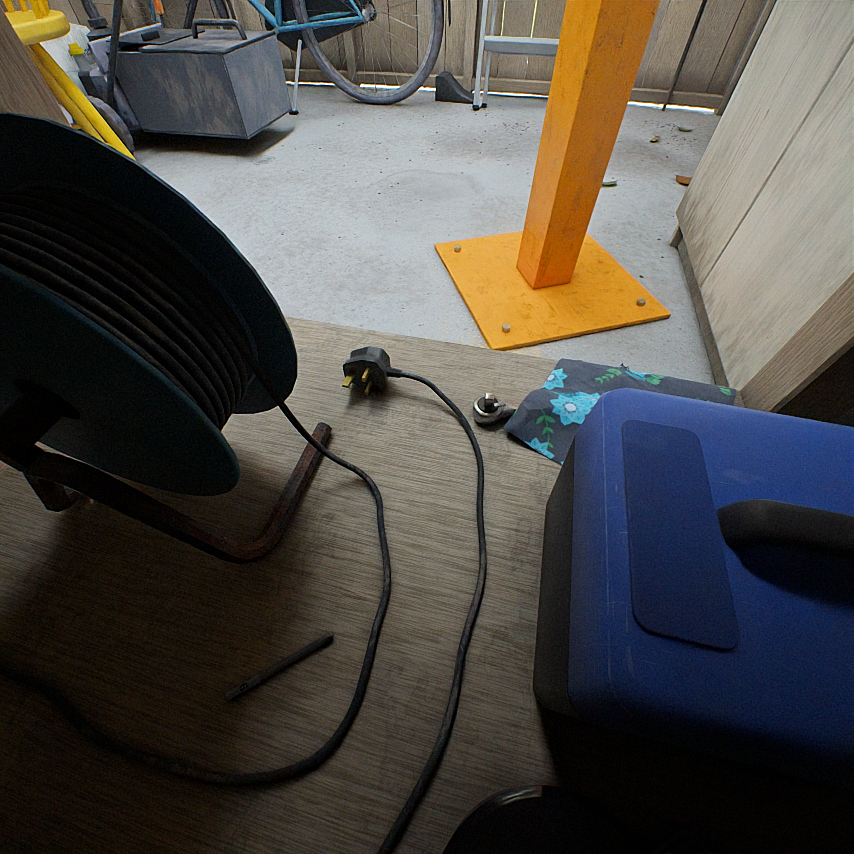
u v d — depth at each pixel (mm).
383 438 424
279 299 909
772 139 621
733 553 178
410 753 264
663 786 252
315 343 517
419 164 1389
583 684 175
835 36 508
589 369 465
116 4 1095
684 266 972
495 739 269
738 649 155
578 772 257
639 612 162
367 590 330
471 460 406
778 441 216
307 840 238
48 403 236
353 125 1661
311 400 457
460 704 281
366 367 436
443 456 409
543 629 279
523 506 375
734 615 161
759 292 591
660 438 215
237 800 249
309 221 1138
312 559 346
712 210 789
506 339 800
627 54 578
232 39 1272
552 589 272
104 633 309
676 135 1573
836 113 488
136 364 180
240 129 1339
